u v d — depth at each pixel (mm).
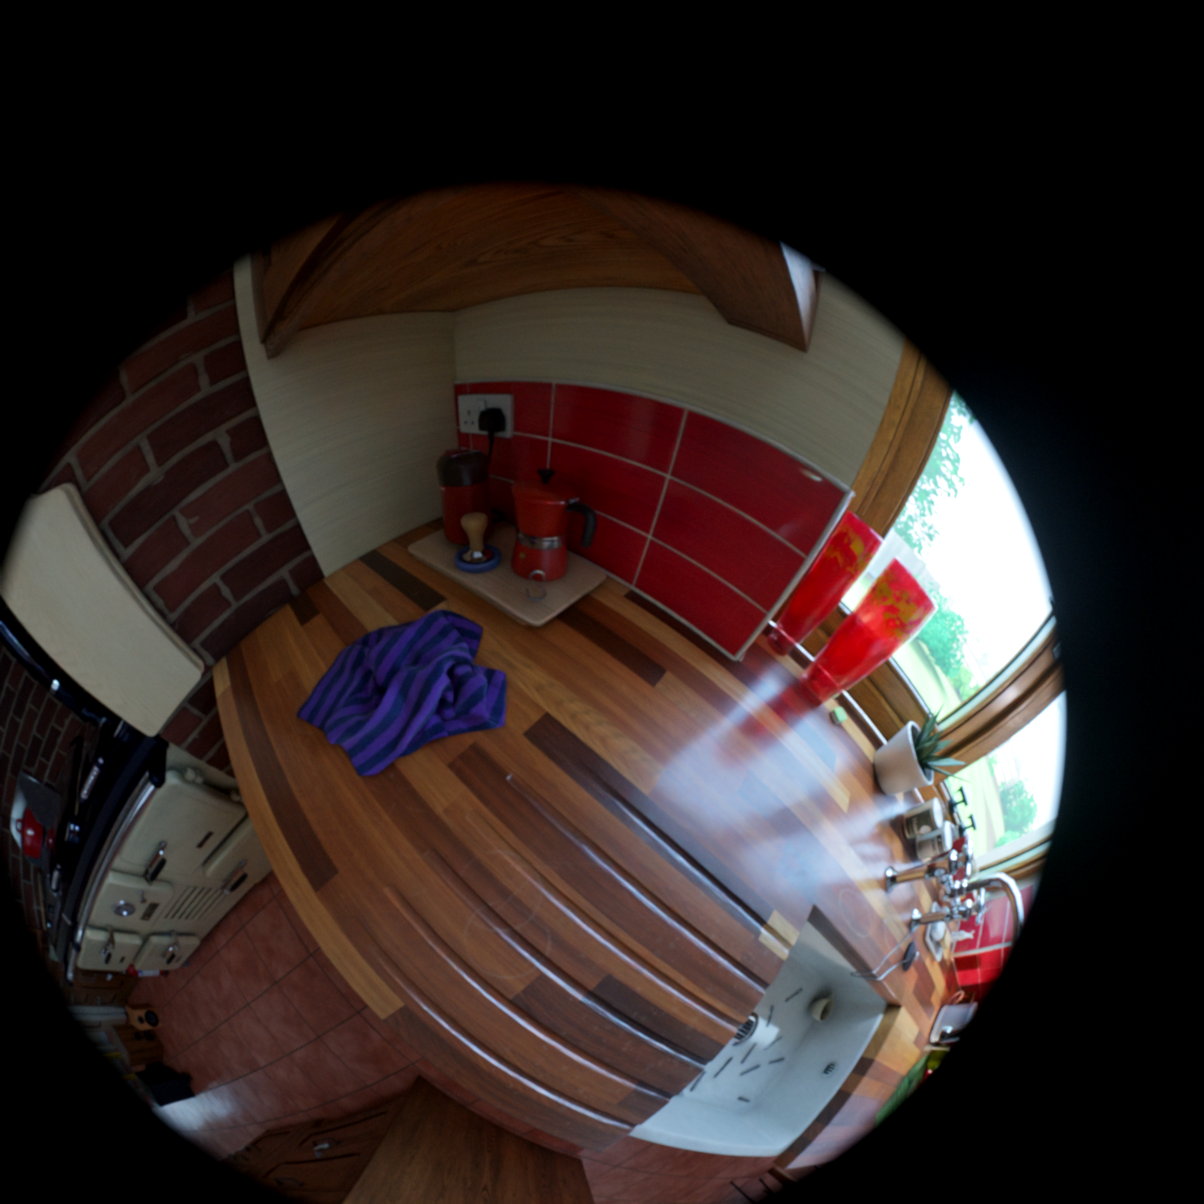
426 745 329
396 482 454
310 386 196
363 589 462
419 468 463
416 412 357
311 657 389
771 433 157
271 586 410
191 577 264
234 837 643
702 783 313
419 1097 464
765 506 226
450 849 277
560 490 327
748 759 327
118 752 276
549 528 364
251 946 770
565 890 261
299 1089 389
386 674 347
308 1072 477
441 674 308
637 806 301
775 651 425
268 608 430
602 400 254
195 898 589
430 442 430
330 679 364
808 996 283
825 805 290
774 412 134
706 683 381
